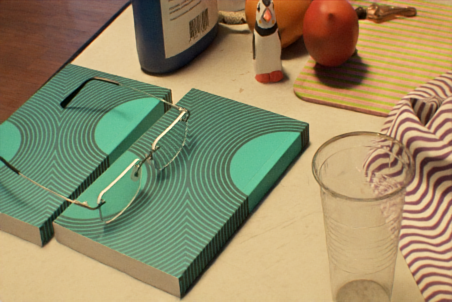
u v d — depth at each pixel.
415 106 0.768
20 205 0.750
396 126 0.742
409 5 0.994
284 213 0.741
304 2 0.919
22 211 0.743
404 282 0.667
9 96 2.837
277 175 0.774
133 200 0.743
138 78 0.927
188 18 0.917
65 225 0.725
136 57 0.961
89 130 0.829
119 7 3.249
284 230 0.725
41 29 3.175
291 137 0.794
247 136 0.801
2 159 0.750
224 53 0.951
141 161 0.741
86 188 0.775
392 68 0.893
